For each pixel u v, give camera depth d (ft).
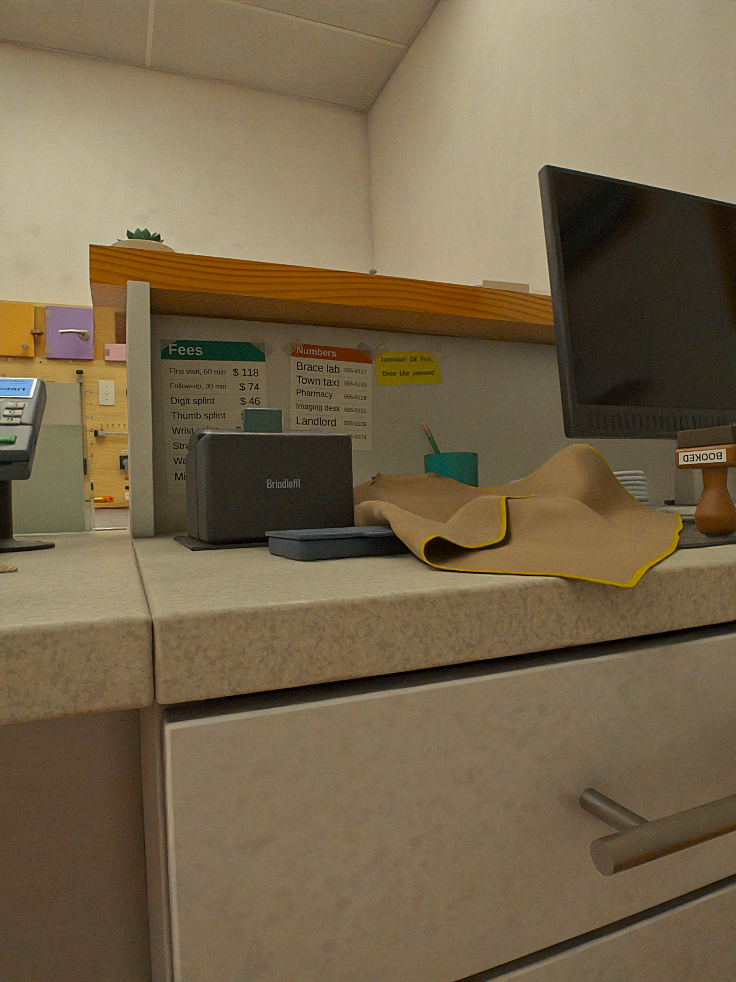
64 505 2.767
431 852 0.746
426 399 3.124
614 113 5.791
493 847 0.778
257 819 0.668
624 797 0.860
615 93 5.766
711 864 0.923
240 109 10.646
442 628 0.762
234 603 0.697
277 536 1.282
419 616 0.751
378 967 0.716
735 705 0.948
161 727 0.699
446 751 0.757
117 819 1.757
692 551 1.118
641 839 0.702
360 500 2.261
